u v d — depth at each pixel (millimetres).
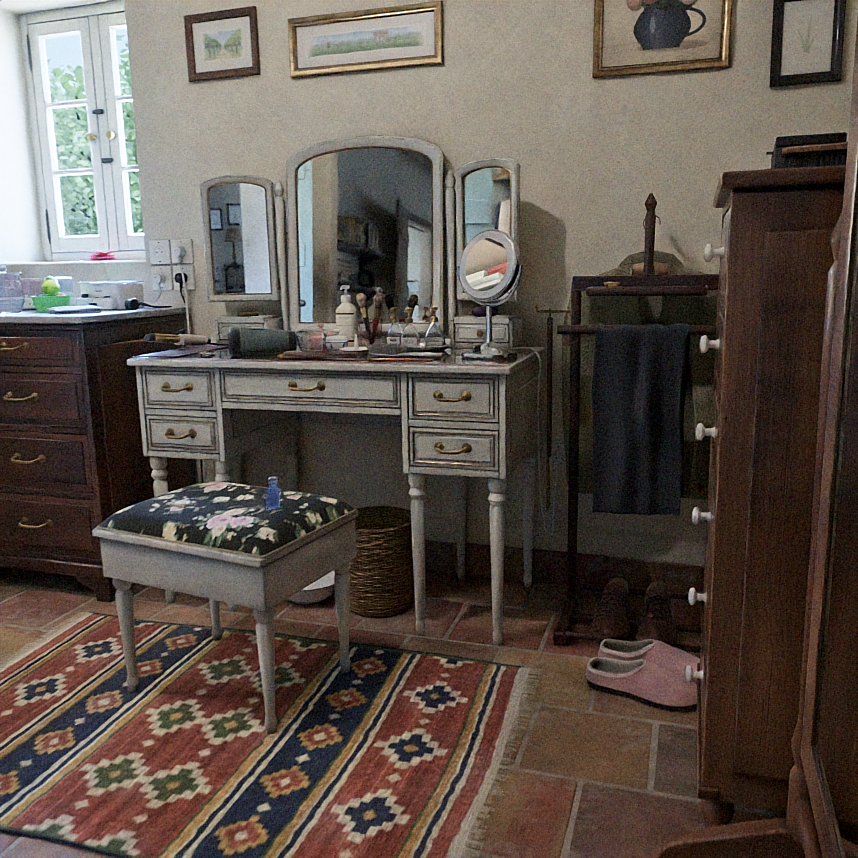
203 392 2283
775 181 1180
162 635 2256
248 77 2588
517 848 1418
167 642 2213
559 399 2474
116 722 1825
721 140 2201
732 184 1198
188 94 2664
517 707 1861
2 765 1673
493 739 1732
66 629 2306
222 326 2616
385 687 1955
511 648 2160
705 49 2167
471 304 2503
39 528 2541
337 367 2121
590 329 2049
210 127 2662
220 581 1725
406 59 2411
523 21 2300
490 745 1710
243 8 2532
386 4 2410
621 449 2065
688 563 2447
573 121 2309
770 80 2124
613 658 2017
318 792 1568
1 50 3063
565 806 1525
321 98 2526
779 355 1234
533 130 2348
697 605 2405
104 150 3123
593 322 2267
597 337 2039
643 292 2032
